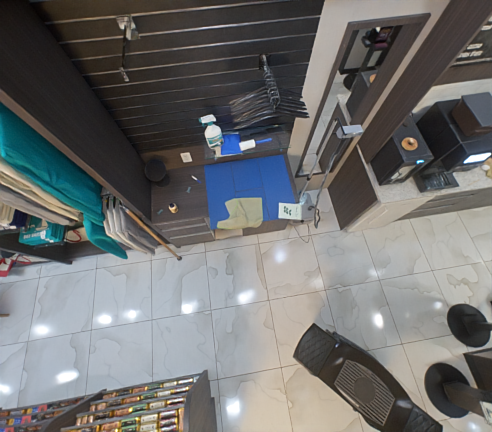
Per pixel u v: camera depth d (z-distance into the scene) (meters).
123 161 1.514
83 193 1.237
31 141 0.960
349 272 2.570
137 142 1.671
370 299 2.463
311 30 1.148
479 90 1.734
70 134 1.023
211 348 2.296
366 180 2.071
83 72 1.156
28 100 0.825
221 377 2.204
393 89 1.591
